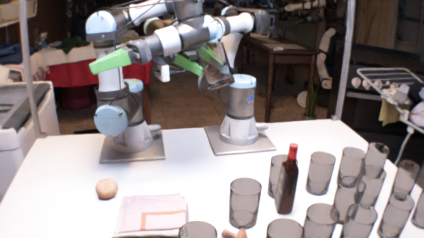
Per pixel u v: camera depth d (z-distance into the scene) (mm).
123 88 785
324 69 3827
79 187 789
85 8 5516
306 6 3316
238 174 886
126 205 726
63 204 716
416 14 4629
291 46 3383
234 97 983
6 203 683
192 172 889
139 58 645
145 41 652
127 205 725
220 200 775
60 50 2530
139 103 916
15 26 2249
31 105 975
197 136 1097
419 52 4956
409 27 4699
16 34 2287
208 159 958
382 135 2416
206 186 829
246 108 993
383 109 1544
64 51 2525
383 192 791
